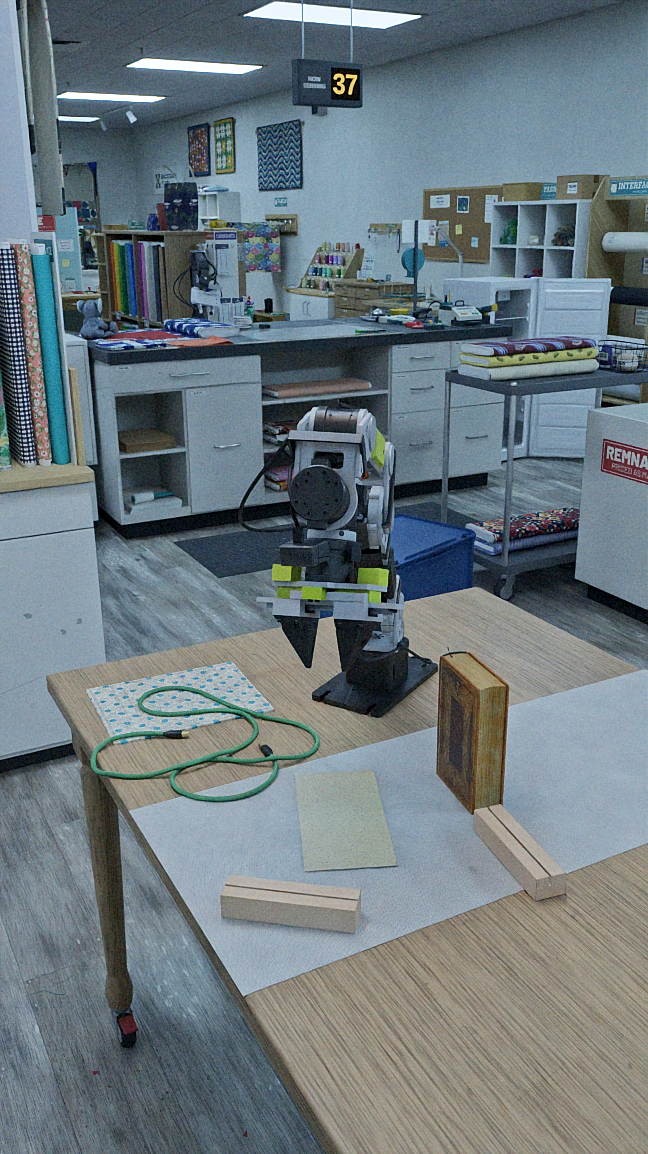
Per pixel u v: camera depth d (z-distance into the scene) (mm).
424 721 1536
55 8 6696
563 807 1307
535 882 1121
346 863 1192
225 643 1824
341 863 1193
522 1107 868
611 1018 964
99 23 7221
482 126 8111
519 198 7401
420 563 3690
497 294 6154
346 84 5181
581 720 1533
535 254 7533
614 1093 881
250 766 1413
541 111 7481
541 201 7125
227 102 12120
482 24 7357
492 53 7859
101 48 8263
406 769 1400
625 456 3775
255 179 11975
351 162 9984
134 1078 1842
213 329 5115
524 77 7583
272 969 1028
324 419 1172
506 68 7744
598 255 6850
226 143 12470
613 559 3925
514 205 7696
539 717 1544
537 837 1244
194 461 4943
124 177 15673
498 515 5319
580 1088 886
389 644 1599
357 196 9989
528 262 7525
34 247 2584
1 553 2624
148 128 14899
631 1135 841
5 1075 1851
